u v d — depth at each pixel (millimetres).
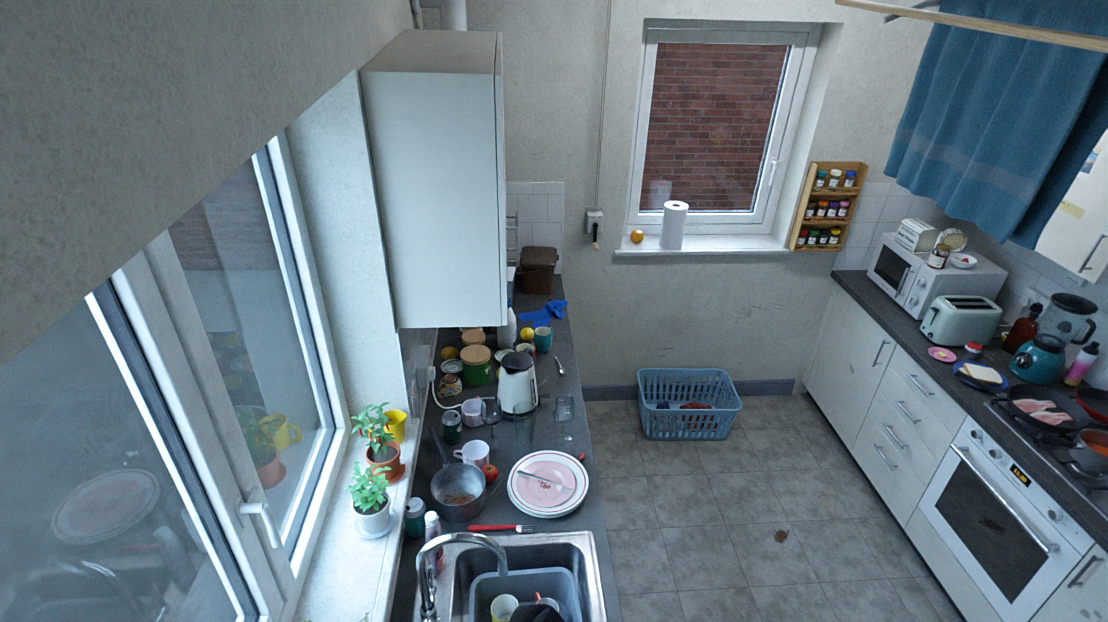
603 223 2987
